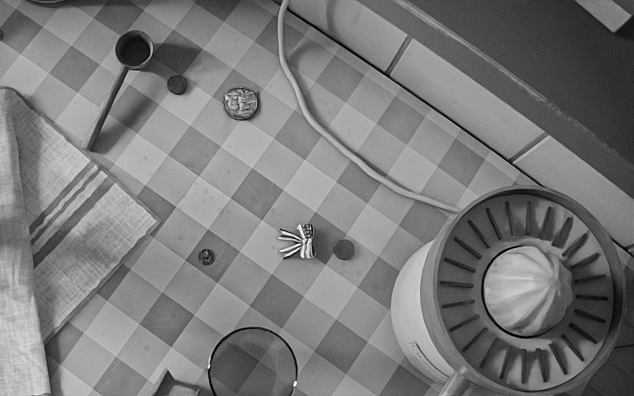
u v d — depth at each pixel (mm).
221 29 784
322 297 741
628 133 290
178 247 747
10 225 732
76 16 784
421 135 769
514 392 565
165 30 782
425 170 763
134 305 737
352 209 755
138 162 759
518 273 560
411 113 773
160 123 766
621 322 575
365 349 734
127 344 731
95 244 744
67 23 782
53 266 740
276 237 750
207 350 731
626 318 892
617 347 988
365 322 738
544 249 601
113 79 773
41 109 767
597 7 291
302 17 791
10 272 729
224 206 754
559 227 601
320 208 755
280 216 753
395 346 735
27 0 779
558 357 582
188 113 768
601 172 304
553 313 557
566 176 722
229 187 757
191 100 771
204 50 779
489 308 588
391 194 759
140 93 771
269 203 755
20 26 781
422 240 752
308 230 743
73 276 739
